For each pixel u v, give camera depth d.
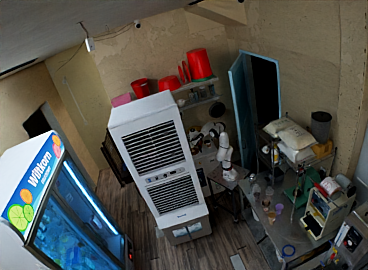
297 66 1.854
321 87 1.619
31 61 1.791
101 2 0.592
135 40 2.789
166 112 1.811
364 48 0.943
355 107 1.183
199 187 2.312
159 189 2.264
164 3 1.350
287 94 2.211
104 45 2.727
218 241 2.679
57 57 3.501
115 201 3.848
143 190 2.177
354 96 1.163
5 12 0.268
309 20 1.309
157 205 2.334
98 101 4.106
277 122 1.942
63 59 3.549
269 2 1.677
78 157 3.966
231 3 2.112
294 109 2.171
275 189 2.192
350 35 1.008
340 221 1.496
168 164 2.098
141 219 3.340
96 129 4.385
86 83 3.878
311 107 1.858
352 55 1.058
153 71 3.063
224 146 2.379
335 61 1.228
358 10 0.865
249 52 2.732
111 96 3.109
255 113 3.643
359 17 0.882
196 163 2.921
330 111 1.600
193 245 2.723
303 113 2.024
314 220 1.682
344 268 0.976
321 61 1.501
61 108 3.807
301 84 1.895
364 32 0.895
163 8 1.849
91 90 3.967
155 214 2.390
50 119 3.473
